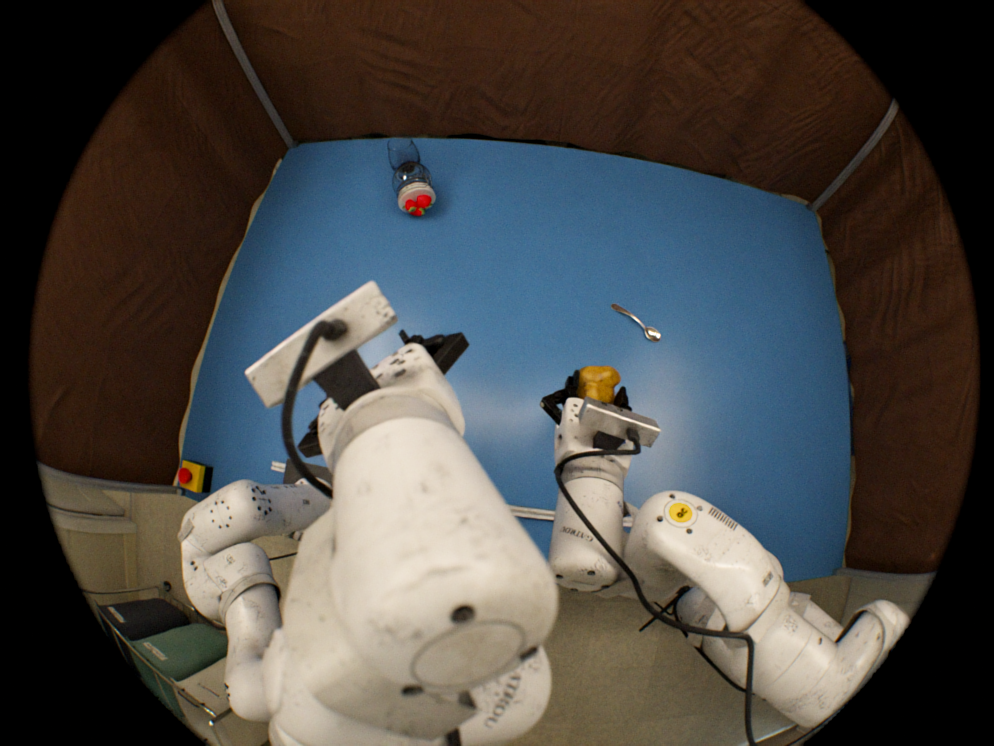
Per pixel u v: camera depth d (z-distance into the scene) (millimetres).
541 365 871
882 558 570
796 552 739
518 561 107
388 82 862
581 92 861
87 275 462
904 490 567
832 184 867
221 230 886
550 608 111
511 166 1024
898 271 646
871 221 740
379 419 179
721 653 373
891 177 596
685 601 469
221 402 855
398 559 100
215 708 658
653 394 850
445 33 718
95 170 384
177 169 653
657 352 876
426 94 913
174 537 1418
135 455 651
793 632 226
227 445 826
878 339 745
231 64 674
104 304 535
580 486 394
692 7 536
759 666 223
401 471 138
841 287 893
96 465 518
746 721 179
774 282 926
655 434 405
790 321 896
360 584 99
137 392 666
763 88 675
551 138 1046
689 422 832
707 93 761
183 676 768
